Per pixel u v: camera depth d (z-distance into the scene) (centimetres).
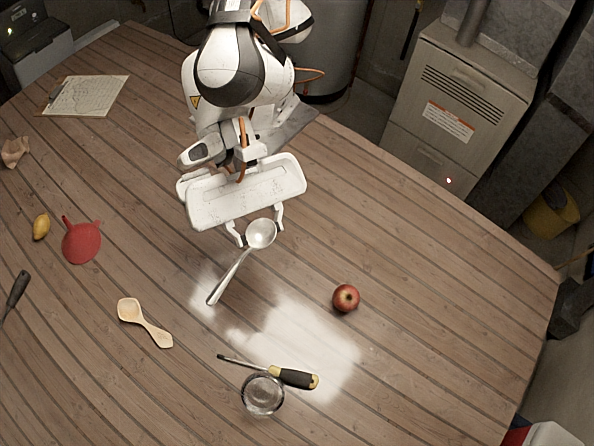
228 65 44.8
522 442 90.1
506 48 133.7
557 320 155.8
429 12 199.6
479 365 79.6
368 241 94.8
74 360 71.3
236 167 57.8
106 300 79.8
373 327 83.2
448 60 136.9
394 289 88.6
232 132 57.3
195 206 57.6
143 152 102.8
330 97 244.0
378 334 82.4
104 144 103.3
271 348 78.8
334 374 76.9
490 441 69.3
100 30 193.6
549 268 95.7
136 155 102.1
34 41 130.4
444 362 79.7
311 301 85.3
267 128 109.0
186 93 58.1
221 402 71.5
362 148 111.0
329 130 113.5
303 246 92.4
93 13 194.6
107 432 64.2
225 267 87.5
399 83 252.7
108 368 71.8
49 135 103.7
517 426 114.0
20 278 75.9
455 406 74.1
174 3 247.0
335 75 228.3
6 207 88.7
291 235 93.6
